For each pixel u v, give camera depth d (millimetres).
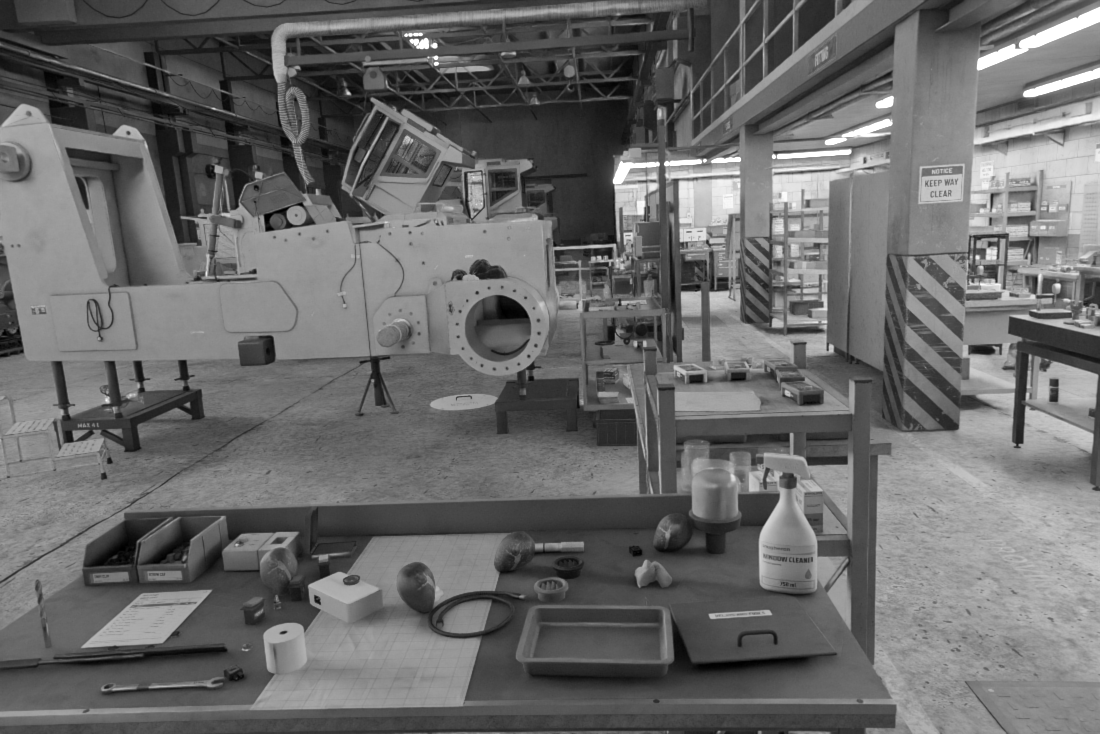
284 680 1302
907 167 5329
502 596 1551
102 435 6220
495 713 1204
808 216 14352
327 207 14056
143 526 1866
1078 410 4759
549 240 6571
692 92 16473
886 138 14594
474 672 1294
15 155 5600
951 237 5344
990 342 5969
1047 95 9471
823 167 16562
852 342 8032
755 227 11229
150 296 5900
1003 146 10491
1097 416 4269
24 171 5734
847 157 16662
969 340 5976
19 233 5872
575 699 1207
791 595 1496
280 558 1605
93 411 6487
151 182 6861
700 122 16712
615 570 1639
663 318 5898
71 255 5878
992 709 2521
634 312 5903
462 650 1360
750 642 1304
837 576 1952
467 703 1210
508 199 20524
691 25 13845
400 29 14173
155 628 1505
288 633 1338
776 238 10560
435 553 1771
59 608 1617
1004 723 2453
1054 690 2605
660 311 5889
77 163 6381
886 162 13776
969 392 6008
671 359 8793
